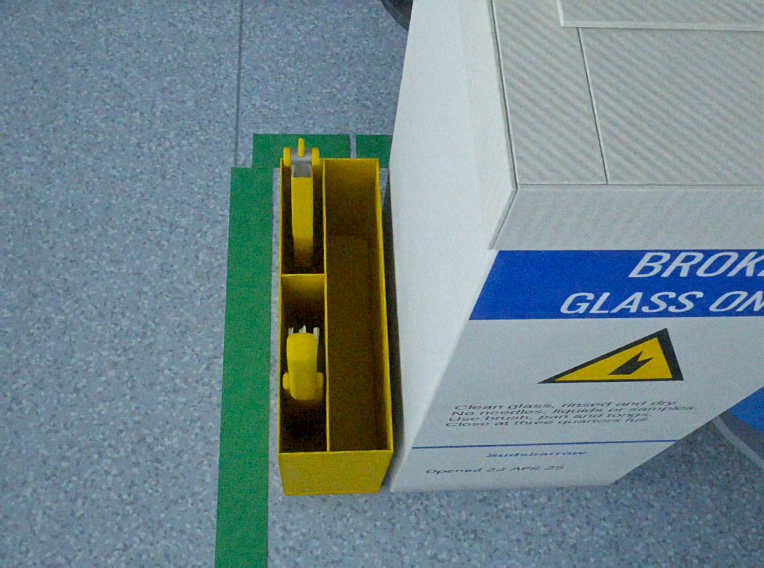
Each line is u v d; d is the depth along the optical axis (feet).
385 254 2.890
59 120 3.323
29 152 3.246
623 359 1.649
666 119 1.064
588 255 1.217
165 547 2.645
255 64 3.530
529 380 1.742
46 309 2.965
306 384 2.192
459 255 1.463
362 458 2.339
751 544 2.806
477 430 2.092
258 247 3.143
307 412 2.557
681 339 1.561
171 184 3.236
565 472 2.611
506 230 1.089
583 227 1.092
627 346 1.582
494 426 2.065
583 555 2.743
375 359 2.824
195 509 2.704
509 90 1.064
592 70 1.090
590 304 1.386
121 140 3.305
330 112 3.452
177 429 2.815
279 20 3.648
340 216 3.033
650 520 2.813
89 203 3.168
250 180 3.271
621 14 1.120
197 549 2.650
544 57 1.093
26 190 3.170
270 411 2.869
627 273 1.281
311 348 1.978
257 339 2.979
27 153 3.243
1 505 2.659
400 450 2.449
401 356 2.405
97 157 3.261
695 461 2.918
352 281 3.087
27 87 3.380
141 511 2.687
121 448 2.771
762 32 1.146
